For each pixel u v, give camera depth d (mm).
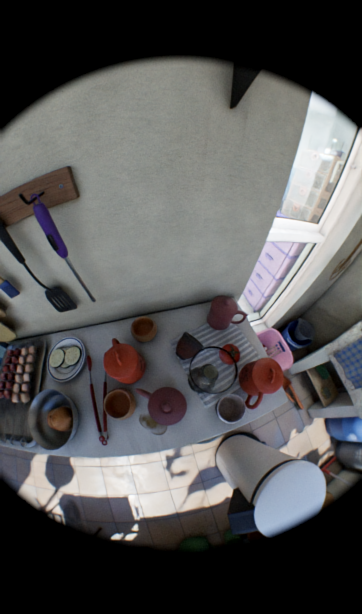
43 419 255
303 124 127
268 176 235
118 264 345
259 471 339
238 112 126
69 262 246
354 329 520
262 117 130
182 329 498
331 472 458
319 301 1070
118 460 699
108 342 460
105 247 298
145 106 108
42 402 275
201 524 387
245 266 474
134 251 330
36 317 389
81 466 617
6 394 266
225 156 197
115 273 364
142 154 172
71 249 271
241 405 304
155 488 583
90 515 357
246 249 411
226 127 150
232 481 412
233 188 255
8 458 448
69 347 433
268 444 756
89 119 101
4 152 75
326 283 843
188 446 800
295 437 750
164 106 113
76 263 302
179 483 615
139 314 540
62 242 210
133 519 396
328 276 753
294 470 266
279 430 814
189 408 342
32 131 77
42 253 247
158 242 328
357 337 498
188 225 311
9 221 154
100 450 253
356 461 342
